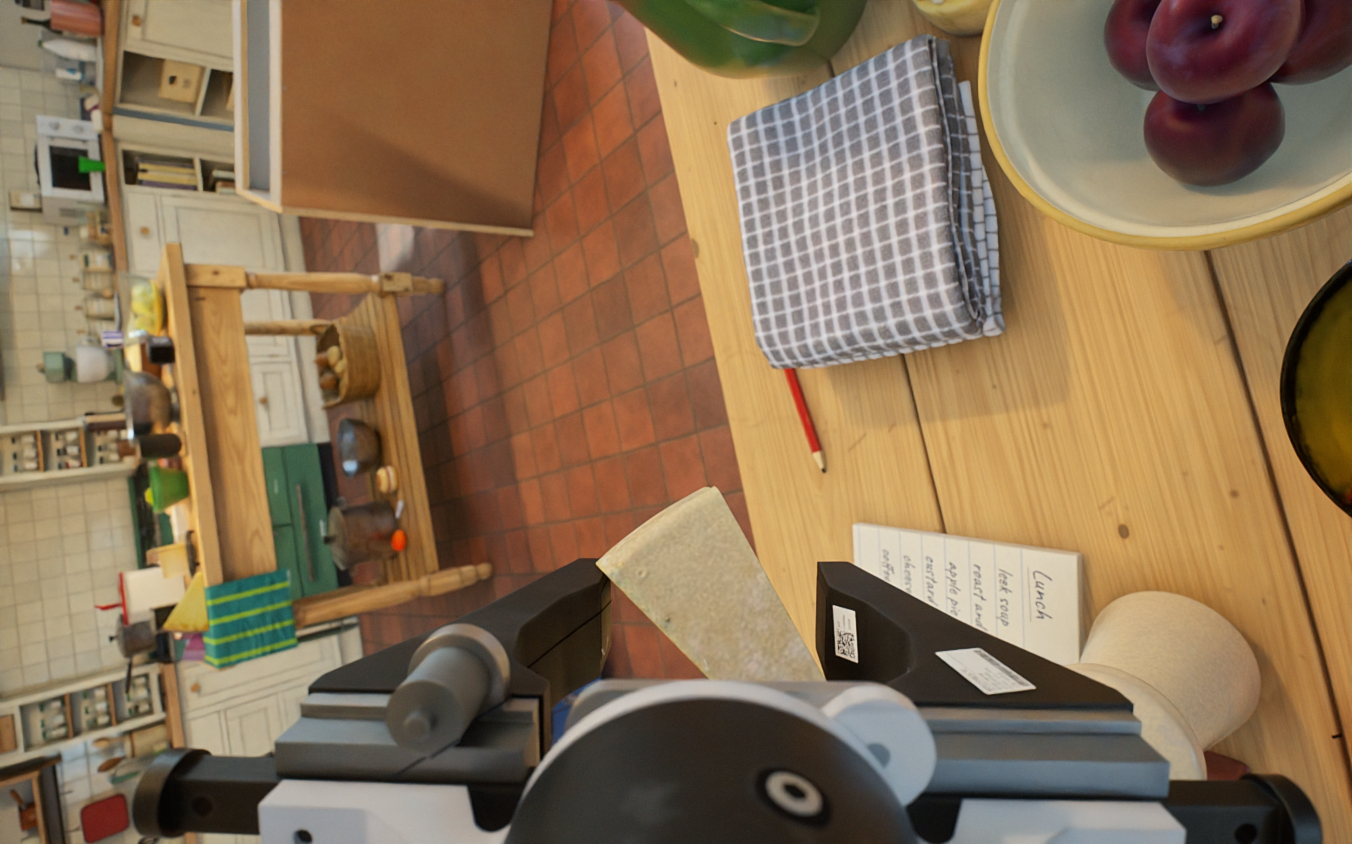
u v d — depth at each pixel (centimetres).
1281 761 32.5
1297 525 31.4
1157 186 31.6
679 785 6.9
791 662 16.6
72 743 323.1
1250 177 30.0
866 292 39.7
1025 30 31.0
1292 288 30.9
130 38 311.5
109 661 359.6
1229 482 33.2
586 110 194.1
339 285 244.4
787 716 8.5
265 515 214.9
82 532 363.4
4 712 310.2
